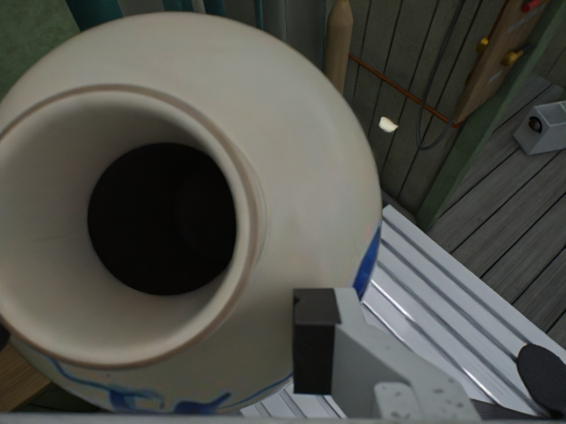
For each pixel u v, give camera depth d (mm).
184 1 312
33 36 222
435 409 56
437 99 1264
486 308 635
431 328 607
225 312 60
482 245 1685
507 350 591
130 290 92
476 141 1206
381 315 620
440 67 1188
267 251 95
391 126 1508
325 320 79
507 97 1051
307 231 98
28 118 58
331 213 100
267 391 106
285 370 104
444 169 1380
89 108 60
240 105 96
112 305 79
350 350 74
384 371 66
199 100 94
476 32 1040
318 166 99
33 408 1062
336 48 402
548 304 1543
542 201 1799
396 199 1754
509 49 882
